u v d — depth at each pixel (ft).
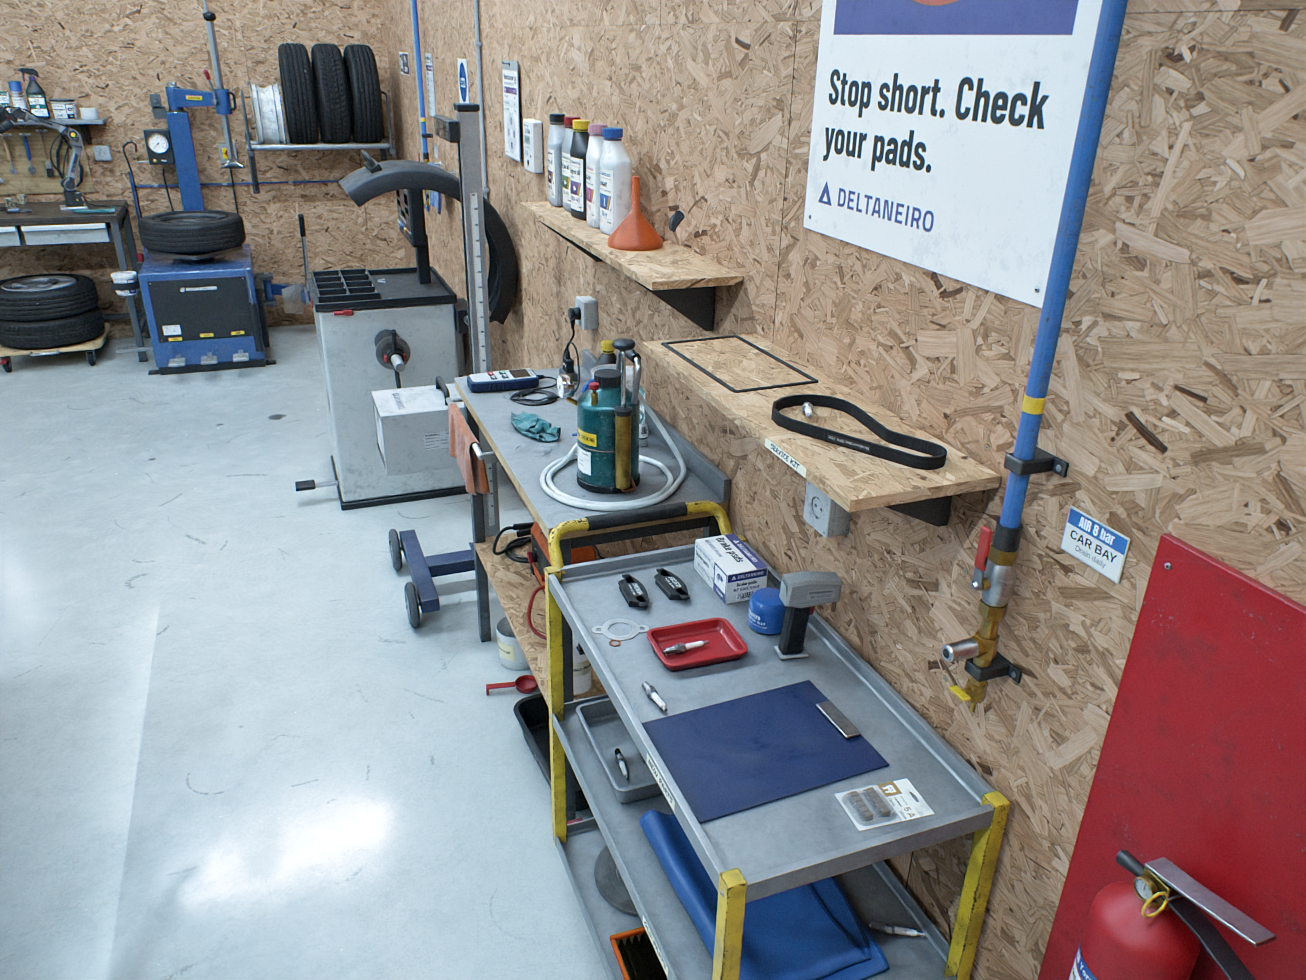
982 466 4.319
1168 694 3.508
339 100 18.627
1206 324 3.203
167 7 18.709
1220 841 3.384
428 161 16.767
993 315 4.154
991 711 4.534
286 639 10.529
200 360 18.655
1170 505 3.435
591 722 6.737
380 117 19.101
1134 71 3.329
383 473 13.438
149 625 10.722
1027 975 4.552
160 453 15.109
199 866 7.635
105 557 12.086
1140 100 3.323
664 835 5.625
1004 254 4.026
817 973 4.903
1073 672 3.998
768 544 6.517
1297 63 2.810
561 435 8.078
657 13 7.036
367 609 11.116
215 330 18.522
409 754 8.881
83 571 11.762
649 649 5.637
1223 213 3.092
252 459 14.971
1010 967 4.665
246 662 10.128
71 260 19.840
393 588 11.552
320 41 19.879
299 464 14.835
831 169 5.156
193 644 10.406
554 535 6.381
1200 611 3.332
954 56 4.145
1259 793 3.213
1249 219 3.013
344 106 18.740
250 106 19.893
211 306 18.324
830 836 4.330
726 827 4.367
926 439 4.604
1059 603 4.019
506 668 10.129
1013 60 3.831
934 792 4.601
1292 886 3.146
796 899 5.336
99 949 6.925
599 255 6.984
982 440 4.332
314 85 19.803
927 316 4.579
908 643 5.106
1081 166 3.397
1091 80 3.293
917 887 5.351
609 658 5.546
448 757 8.855
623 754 6.443
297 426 16.275
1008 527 4.008
